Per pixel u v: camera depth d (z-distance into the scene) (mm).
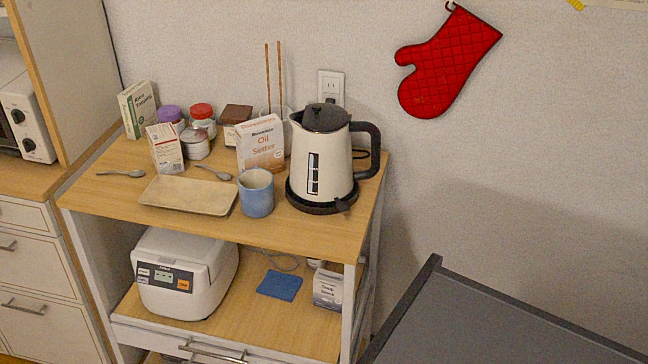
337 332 1588
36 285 1639
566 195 1503
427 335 759
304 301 1672
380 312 1982
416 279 830
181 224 1306
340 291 1582
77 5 1392
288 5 1372
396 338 755
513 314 789
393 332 762
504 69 1335
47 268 1570
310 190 1310
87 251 1477
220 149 1538
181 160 1435
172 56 1546
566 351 743
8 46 1520
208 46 1499
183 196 1374
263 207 1306
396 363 725
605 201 1485
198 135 1494
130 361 1967
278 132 1384
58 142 1409
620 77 1279
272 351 1533
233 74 1533
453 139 1485
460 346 747
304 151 1265
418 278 832
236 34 1456
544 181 1494
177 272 1507
